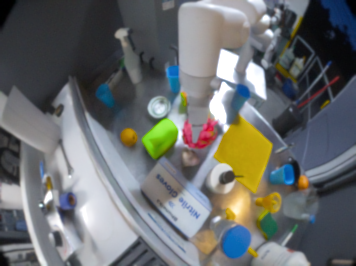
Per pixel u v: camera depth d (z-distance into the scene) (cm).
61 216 17.5
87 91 56.5
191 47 14.6
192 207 31.3
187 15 11.3
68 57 36.0
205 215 30.4
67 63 37.5
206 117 22.3
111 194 22.6
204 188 39.1
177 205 31.6
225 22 12.0
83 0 21.0
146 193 32.7
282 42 154.7
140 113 49.3
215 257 30.3
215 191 31.4
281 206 34.4
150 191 32.9
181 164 42.1
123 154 43.4
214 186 30.9
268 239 28.4
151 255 18.0
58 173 25.4
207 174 38.9
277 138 44.7
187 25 12.4
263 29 27.8
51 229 14.3
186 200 32.0
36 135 18.1
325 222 16.8
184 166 40.5
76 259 16.1
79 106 34.3
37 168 23.6
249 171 40.1
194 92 21.1
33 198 14.9
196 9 10.3
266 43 40.6
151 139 40.5
